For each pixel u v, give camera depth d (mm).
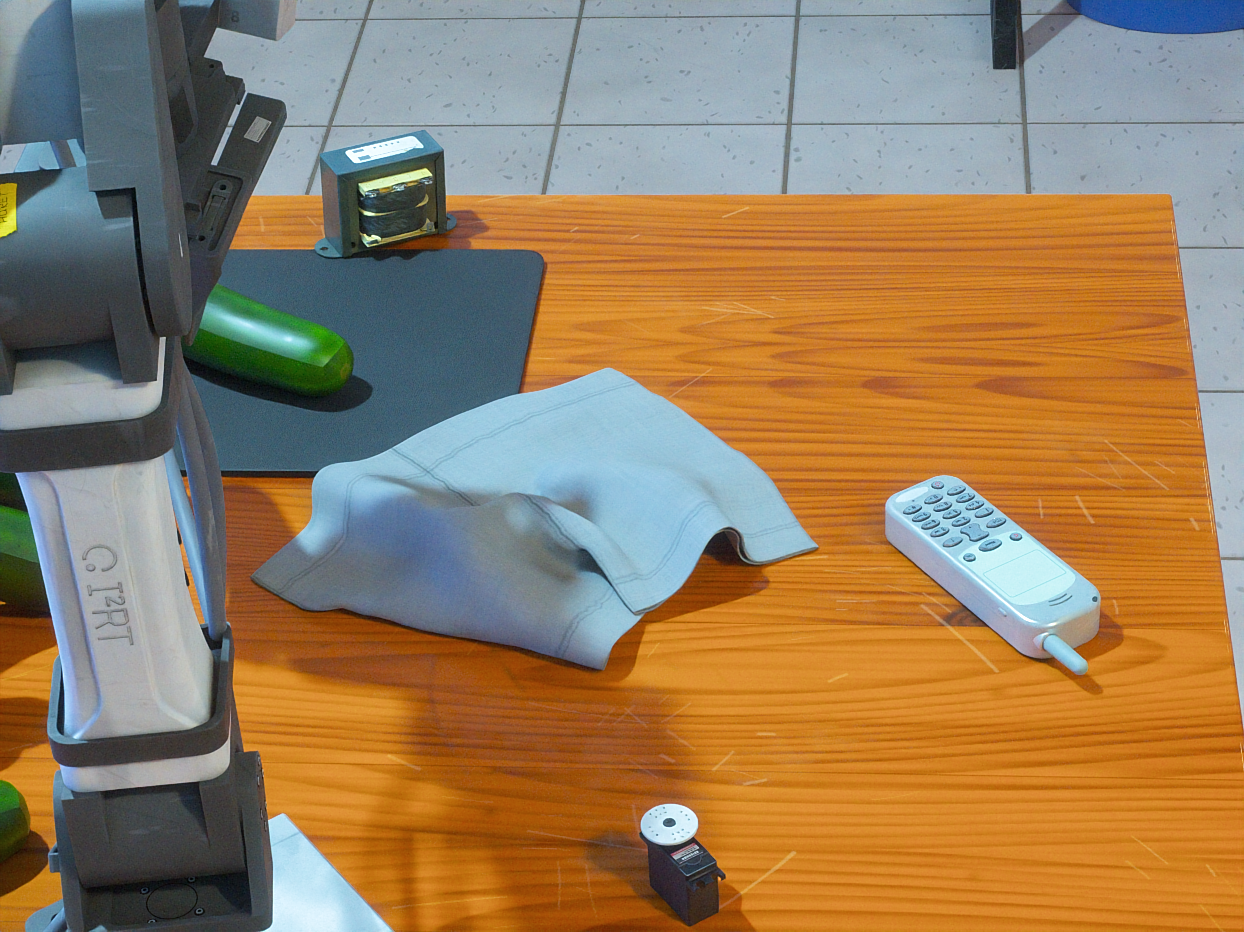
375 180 1728
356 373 1647
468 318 1687
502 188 3625
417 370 1646
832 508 1528
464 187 3632
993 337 1651
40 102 1028
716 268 1726
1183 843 1310
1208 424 3137
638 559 1484
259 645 1460
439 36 3966
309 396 1630
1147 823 1322
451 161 3686
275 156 3721
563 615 1428
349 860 1330
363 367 1651
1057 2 3952
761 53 3878
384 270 1735
